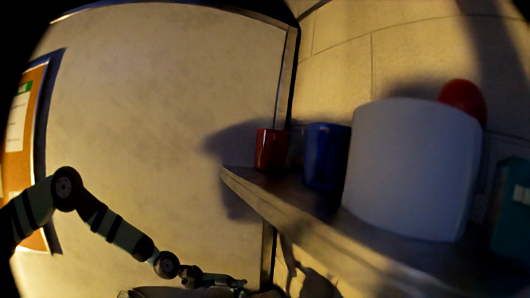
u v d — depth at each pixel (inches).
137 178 13.68
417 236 4.29
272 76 19.15
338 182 9.62
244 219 21.61
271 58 18.38
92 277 10.58
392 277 3.21
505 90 3.56
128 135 12.21
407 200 4.43
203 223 18.77
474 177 3.60
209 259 19.97
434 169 3.90
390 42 9.71
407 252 3.54
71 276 8.24
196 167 17.13
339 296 15.07
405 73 9.41
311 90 18.37
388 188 4.84
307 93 18.98
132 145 12.70
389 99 4.54
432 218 4.06
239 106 18.08
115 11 5.54
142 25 8.82
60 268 7.04
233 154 19.09
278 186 9.81
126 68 9.90
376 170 5.18
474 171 3.54
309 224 5.67
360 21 11.48
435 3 5.01
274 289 25.59
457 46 5.40
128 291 13.87
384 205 4.95
